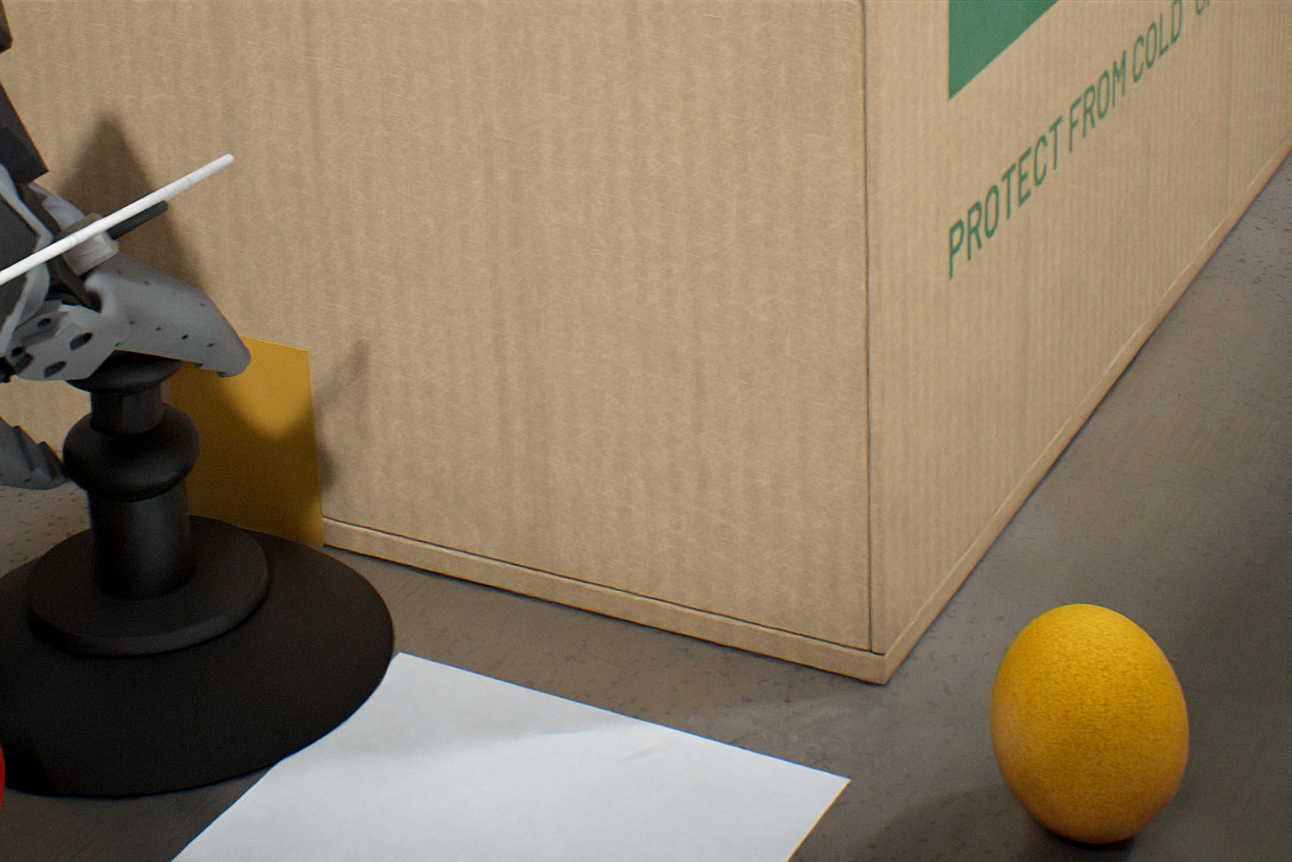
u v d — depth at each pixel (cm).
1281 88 98.4
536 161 70.2
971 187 71.2
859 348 67.2
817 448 68.7
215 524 74.4
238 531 74.0
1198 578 74.1
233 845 65.1
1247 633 71.5
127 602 70.9
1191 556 75.2
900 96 66.0
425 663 72.0
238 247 76.0
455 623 73.8
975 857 63.4
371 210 73.3
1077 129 78.3
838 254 66.7
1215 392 83.9
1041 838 64.0
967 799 65.5
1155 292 87.4
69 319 62.9
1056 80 76.2
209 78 74.6
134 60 75.8
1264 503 77.6
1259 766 66.1
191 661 69.4
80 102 77.2
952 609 73.3
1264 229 94.8
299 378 76.3
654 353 70.3
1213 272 91.8
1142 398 83.8
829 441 68.5
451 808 66.1
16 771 67.9
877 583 69.1
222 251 76.3
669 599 72.5
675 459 71.0
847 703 69.4
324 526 77.6
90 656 69.7
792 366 68.4
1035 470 78.7
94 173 77.8
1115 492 78.6
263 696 69.1
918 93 67.0
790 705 69.5
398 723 69.5
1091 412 83.0
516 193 70.8
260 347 76.7
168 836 65.6
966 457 73.3
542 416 72.7
